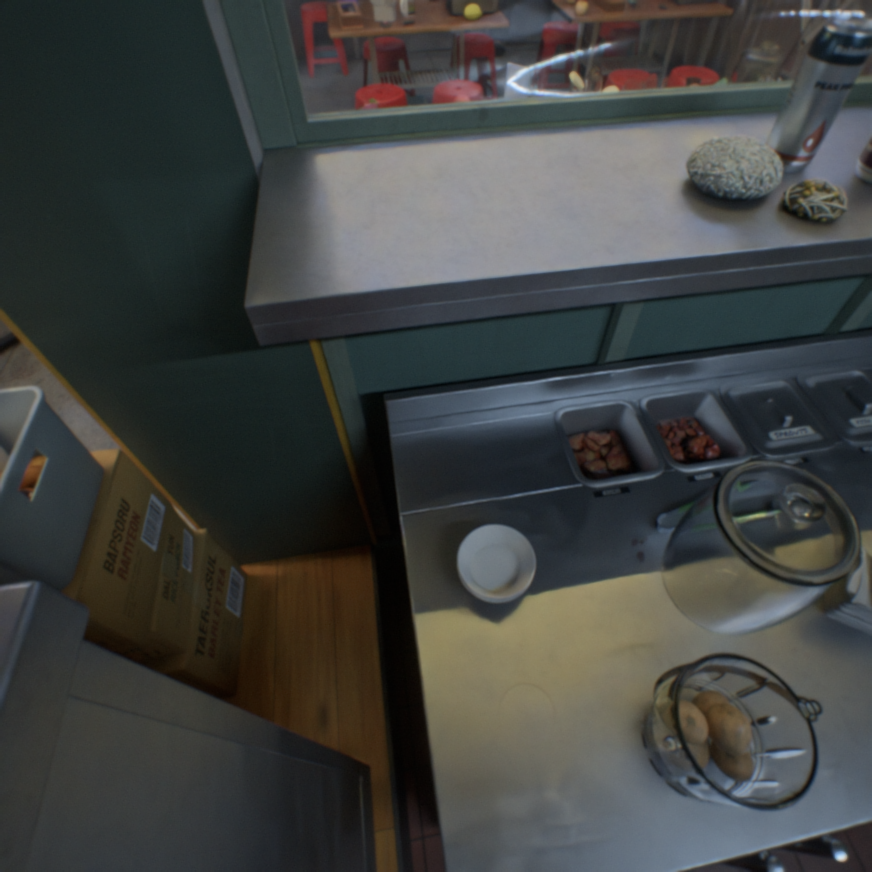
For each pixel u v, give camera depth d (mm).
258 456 1018
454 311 458
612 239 469
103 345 741
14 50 462
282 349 809
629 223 486
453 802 574
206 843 323
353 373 928
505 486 829
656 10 2986
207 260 664
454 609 708
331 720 1158
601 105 624
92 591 738
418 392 874
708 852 544
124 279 664
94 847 224
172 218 612
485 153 577
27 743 189
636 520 789
